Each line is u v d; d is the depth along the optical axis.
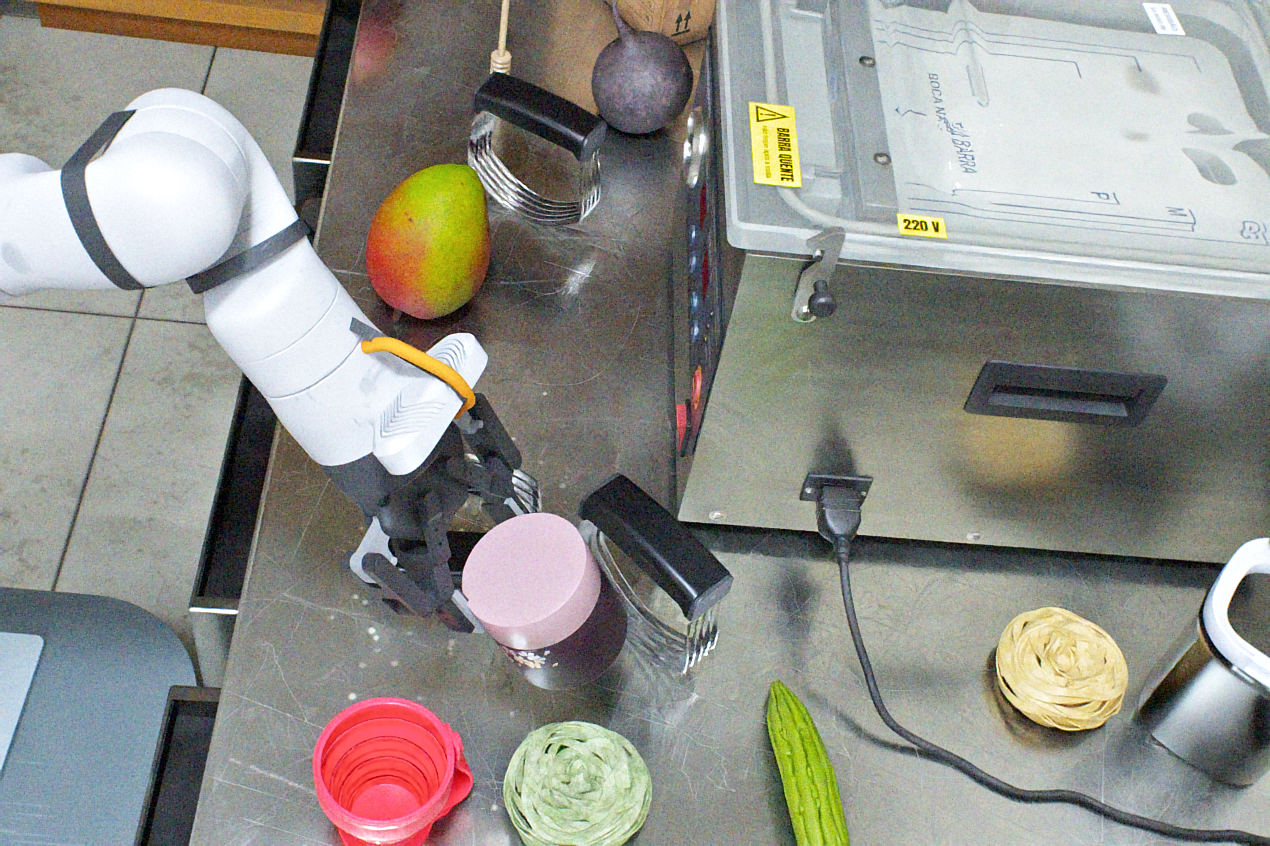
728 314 0.953
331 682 1.021
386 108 1.408
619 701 1.043
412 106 1.415
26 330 2.066
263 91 2.451
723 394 1.005
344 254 1.280
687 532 0.987
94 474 1.931
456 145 1.388
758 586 1.120
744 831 0.994
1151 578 1.177
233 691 1.007
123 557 1.859
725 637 1.088
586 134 1.233
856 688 1.076
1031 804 1.036
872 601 1.126
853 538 1.072
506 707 1.028
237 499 1.203
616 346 1.255
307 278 0.749
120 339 2.079
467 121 1.412
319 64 1.538
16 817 1.336
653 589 1.106
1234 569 1.011
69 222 0.686
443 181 1.163
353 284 1.259
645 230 1.351
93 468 1.937
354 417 0.779
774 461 1.065
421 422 0.757
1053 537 1.142
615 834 0.950
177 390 2.036
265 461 1.230
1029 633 1.078
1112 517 1.121
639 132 1.410
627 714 1.037
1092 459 1.063
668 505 1.157
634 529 0.981
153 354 2.070
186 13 2.421
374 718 0.938
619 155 1.411
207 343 2.096
